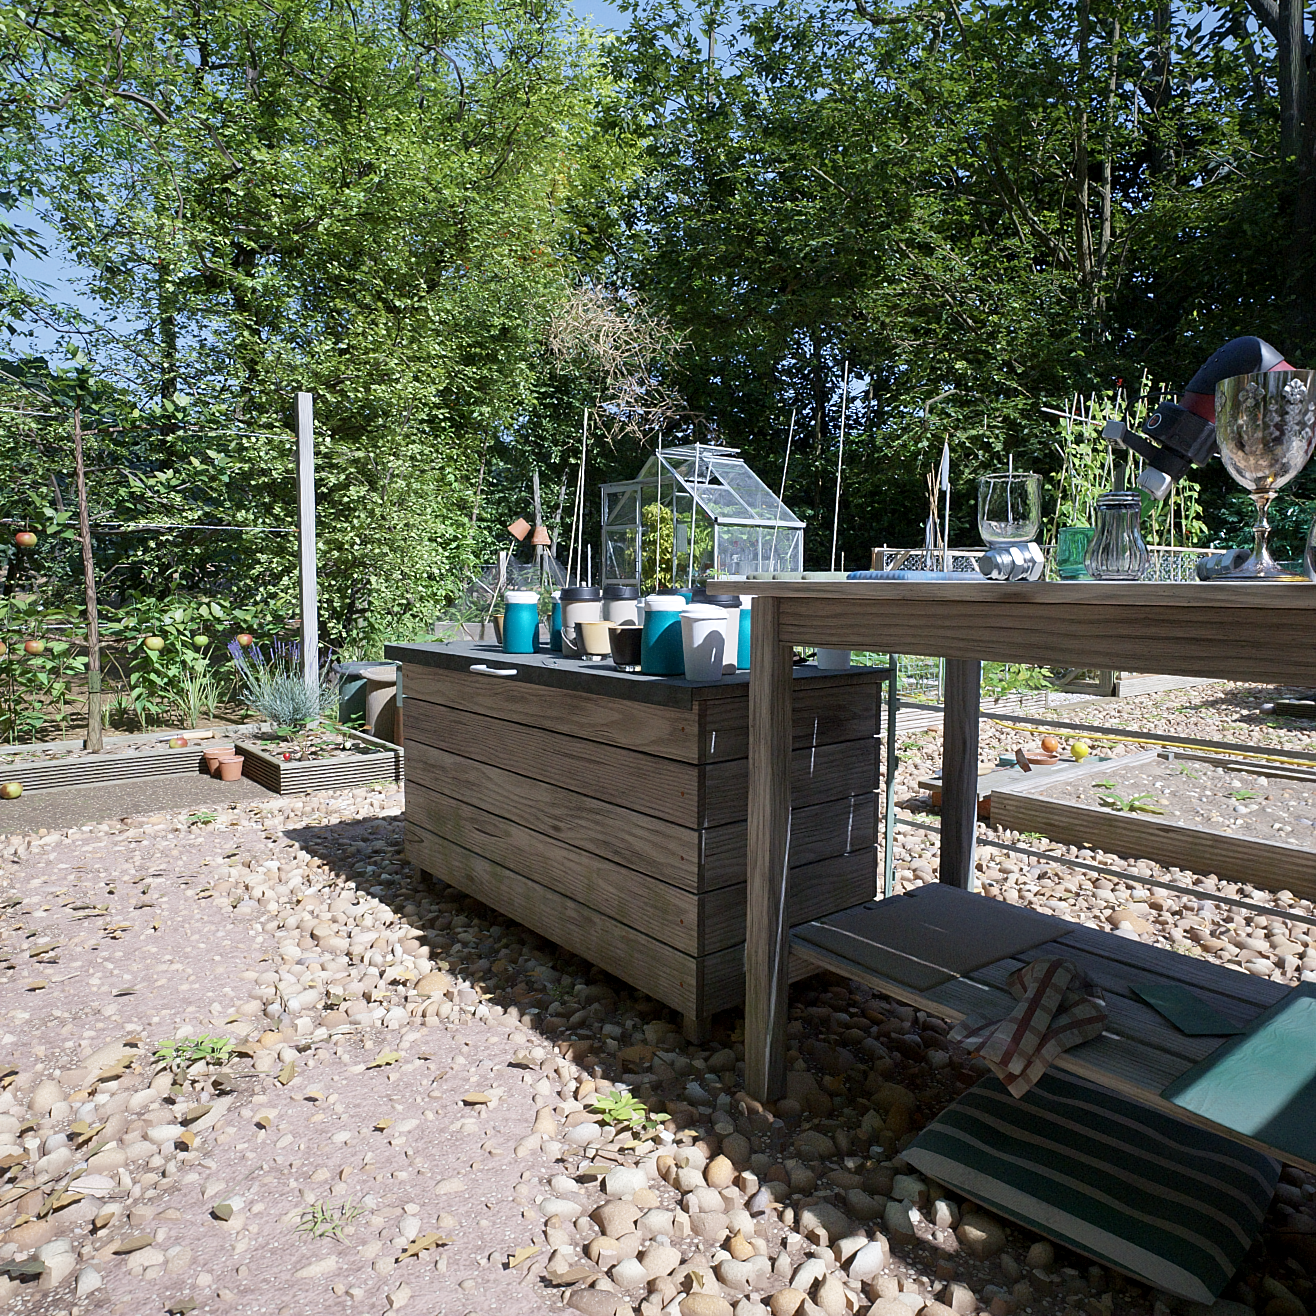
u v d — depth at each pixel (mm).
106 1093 1399
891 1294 990
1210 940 1966
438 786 2166
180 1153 1233
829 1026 1588
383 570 4941
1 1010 1630
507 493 13551
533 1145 1247
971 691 1605
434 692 2159
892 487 13113
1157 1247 1001
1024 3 12196
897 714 4648
